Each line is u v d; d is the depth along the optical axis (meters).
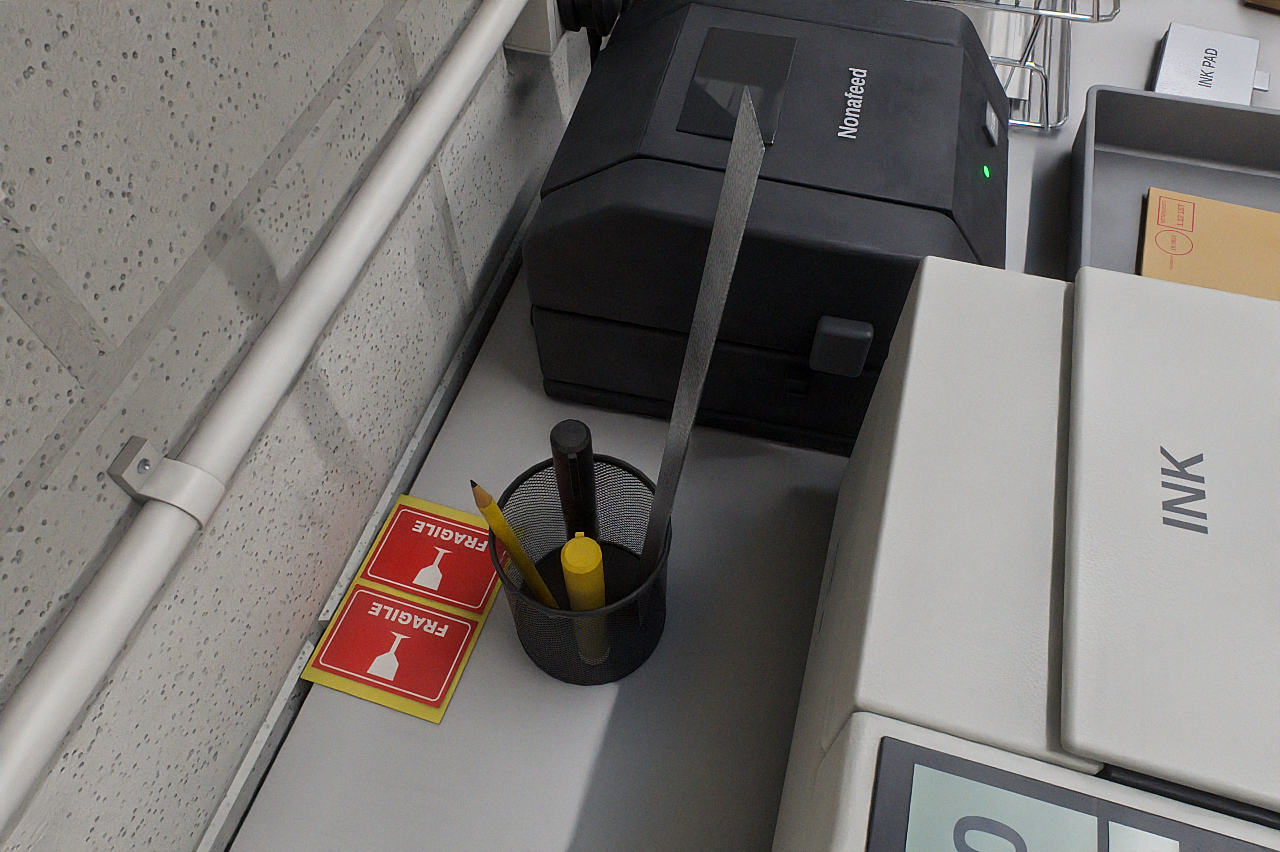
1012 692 0.279
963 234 0.445
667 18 0.525
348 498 0.499
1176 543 0.297
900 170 0.449
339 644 0.492
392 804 0.448
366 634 0.495
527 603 0.401
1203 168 0.697
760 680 0.482
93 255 0.290
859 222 0.427
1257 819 0.261
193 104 0.317
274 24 0.349
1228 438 0.320
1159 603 0.286
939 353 0.353
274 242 0.380
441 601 0.505
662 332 0.502
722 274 0.277
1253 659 0.276
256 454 0.403
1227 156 0.692
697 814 0.445
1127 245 0.653
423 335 0.545
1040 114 0.740
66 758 0.333
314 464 0.454
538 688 0.480
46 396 0.285
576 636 0.456
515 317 0.622
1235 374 0.335
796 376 0.494
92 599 0.305
